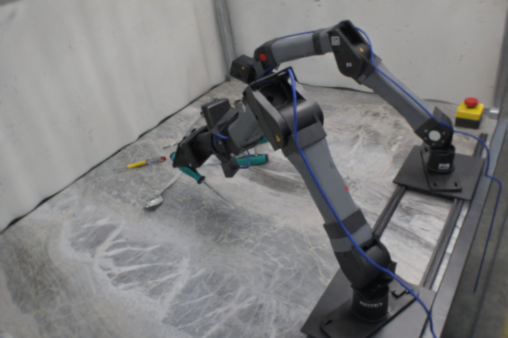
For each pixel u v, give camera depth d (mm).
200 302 843
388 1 1315
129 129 1440
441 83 1367
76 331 822
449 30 1259
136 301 868
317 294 818
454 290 779
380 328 706
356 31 992
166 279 908
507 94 2874
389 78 942
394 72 1441
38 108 1158
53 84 1185
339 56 971
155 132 1505
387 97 983
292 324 770
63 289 924
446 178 997
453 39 1266
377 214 982
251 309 811
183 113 1604
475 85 1292
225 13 1672
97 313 854
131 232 1058
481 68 1254
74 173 1306
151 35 1439
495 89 1230
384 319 706
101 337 803
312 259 896
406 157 1154
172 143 1417
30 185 1198
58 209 1190
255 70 1132
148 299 868
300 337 745
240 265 912
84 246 1038
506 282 1614
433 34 1289
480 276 1659
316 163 667
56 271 976
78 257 1007
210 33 1685
